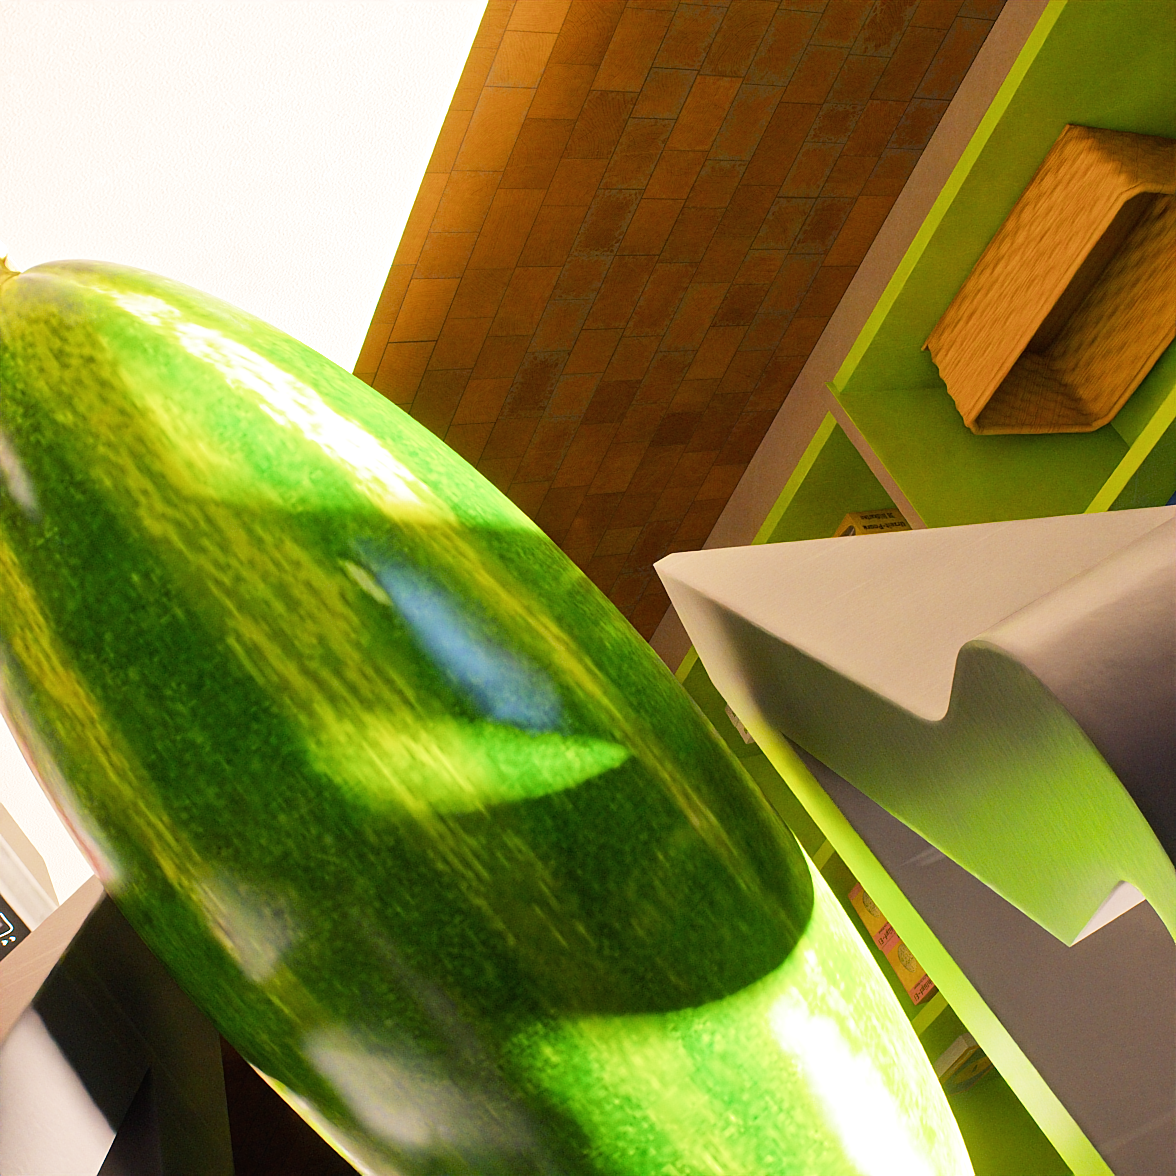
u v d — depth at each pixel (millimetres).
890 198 2008
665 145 1798
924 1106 117
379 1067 107
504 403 1991
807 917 114
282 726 103
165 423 105
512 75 1646
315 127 335
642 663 115
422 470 111
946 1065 2194
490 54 1616
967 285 1995
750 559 117
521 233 1805
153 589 103
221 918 106
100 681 104
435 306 1831
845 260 2057
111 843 108
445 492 111
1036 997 98
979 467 2066
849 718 93
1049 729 61
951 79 1901
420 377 1901
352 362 387
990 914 102
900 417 2077
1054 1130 99
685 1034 107
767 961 110
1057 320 2135
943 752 77
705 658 130
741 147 1846
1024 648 60
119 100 311
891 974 2477
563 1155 107
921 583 95
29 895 438
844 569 104
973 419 1992
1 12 288
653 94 1738
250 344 110
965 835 82
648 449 2167
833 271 2063
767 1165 109
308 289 365
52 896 452
